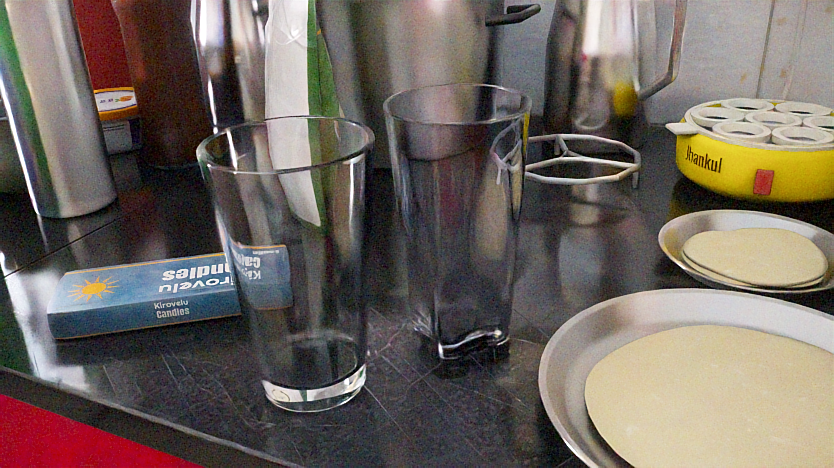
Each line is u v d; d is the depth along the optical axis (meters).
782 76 0.772
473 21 0.706
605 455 0.368
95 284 0.506
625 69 0.728
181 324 0.496
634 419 0.380
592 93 0.741
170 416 0.409
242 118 0.891
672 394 0.397
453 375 0.434
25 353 0.472
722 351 0.431
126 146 0.830
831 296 0.497
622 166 0.673
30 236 0.636
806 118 0.652
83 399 0.431
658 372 0.415
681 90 0.822
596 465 0.342
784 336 0.455
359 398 0.417
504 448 0.376
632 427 0.374
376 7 0.677
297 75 0.555
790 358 0.422
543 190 0.686
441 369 0.439
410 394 0.419
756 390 0.397
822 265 0.516
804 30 0.746
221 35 0.850
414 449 0.378
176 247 0.605
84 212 0.671
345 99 0.733
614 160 0.751
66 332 0.480
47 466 0.528
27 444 0.528
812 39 0.747
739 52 0.781
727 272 0.509
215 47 0.857
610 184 0.693
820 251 0.534
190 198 0.701
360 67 0.709
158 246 0.608
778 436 0.364
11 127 0.640
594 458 0.364
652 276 0.531
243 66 0.864
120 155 0.826
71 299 0.489
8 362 0.463
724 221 0.589
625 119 0.752
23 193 0.730
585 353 0.446
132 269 0.525
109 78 0.939
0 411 0.525
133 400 0.424
